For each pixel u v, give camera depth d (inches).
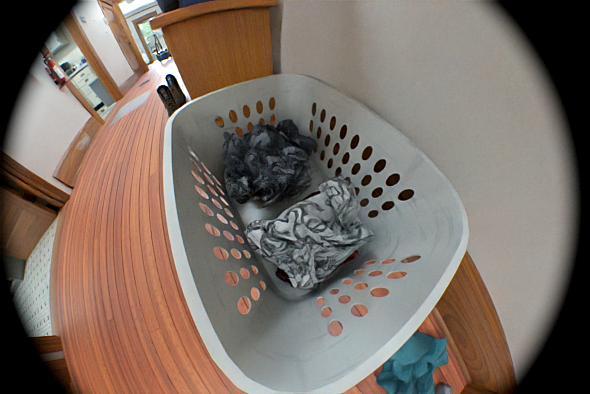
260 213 15.91
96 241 13.41
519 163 2.47
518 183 2.74
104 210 15.97
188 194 7.32
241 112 13.68
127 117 32.48
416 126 7.41
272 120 23.50
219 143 14.98
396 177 10.55
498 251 4.36
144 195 17.22
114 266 12.29
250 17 8.98
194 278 4.42
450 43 2.76
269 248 9.22
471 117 4.04
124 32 43.26
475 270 6.05
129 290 11.20
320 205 10.13
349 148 12.54
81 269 10.91
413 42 4.25
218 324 3.97
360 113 9.80
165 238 14.61
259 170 12.32
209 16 7.24
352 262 13.51
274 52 15.10
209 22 7.77
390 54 5.86
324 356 4.24
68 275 9.75
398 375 6.53
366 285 12.68
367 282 8.41
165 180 6.27
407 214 9.60
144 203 16.61
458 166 5.93
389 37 5.09
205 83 13.16
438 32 2.83
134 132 26.23
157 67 88.11
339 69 9.87
